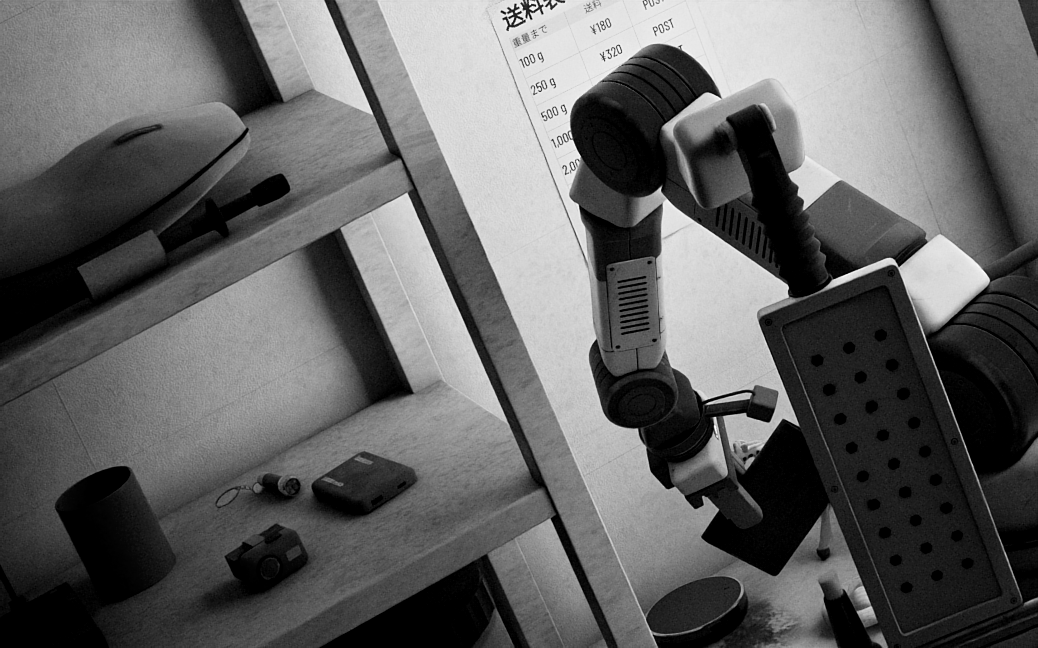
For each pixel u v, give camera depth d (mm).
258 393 2723
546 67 2789
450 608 2540
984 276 2190
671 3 2833
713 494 2610
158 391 2680
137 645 2425
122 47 2606
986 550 2107
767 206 2005
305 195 2315
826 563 2877
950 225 3016
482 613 2554
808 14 2901
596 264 2410
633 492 2913
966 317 2151
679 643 2804
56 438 2645
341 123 2484
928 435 2074
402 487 2520
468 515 2420
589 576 2447
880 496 2086
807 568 2883
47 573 2664
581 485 2429
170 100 2635
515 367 2383
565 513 2427
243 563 2422
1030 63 2813
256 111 2646
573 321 2851
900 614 2120
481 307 2361
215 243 2287
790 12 2891
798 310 2029
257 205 2302
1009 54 2846
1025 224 3010
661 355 2496
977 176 3019
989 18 2847
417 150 2312
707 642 2802
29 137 2584
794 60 2903
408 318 2725
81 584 2606
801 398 2051
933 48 2969
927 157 2989
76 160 2403
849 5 2919
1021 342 2128
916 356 2050
